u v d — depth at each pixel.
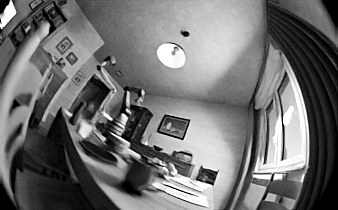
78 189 0.297
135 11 1.371
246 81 1.669
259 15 0.698
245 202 0.693
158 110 3.271
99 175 0.190
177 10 1.182
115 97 4.234
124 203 0.131
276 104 1.004
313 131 0.148
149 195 0.215
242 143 1.799
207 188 0.502
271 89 1.160
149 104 3.578
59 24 1.038
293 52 0.348
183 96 3.065
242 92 1.936
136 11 1.367
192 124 2.575
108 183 0.179
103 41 2.286
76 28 1.547
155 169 0.237
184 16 1.232
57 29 1.041
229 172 1.578
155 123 3.025
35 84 0.160
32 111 0.336
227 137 2.031
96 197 0.170
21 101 0.602
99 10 1.438
